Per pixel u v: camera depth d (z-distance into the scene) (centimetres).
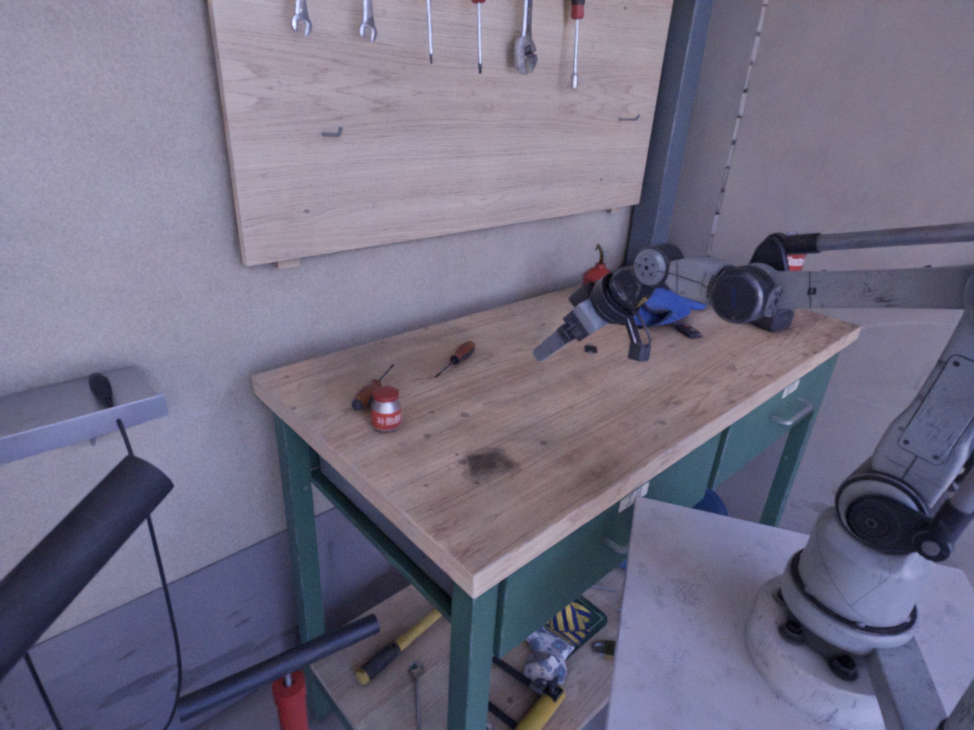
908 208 134.7
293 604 137.1
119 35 78.3
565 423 90.5
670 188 165.1
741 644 61.5
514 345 114.7
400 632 132.7
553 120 132.0
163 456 103.3
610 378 104.9
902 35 127.5
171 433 102.8
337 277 113.9
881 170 136.6
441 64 107.6
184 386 101.3
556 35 123.6
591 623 137.9
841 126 140.0
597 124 142.4
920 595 69.3
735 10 150.1
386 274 121.4
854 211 142.7
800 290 53.3
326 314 115.2
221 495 114.0
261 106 89.4
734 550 73.8
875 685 50.3
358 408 88.1
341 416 88.1
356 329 121.3
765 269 55.2
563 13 122.7
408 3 99.2
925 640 63.6
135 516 33.2
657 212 165.4
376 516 94.5
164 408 84.4
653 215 166.5
